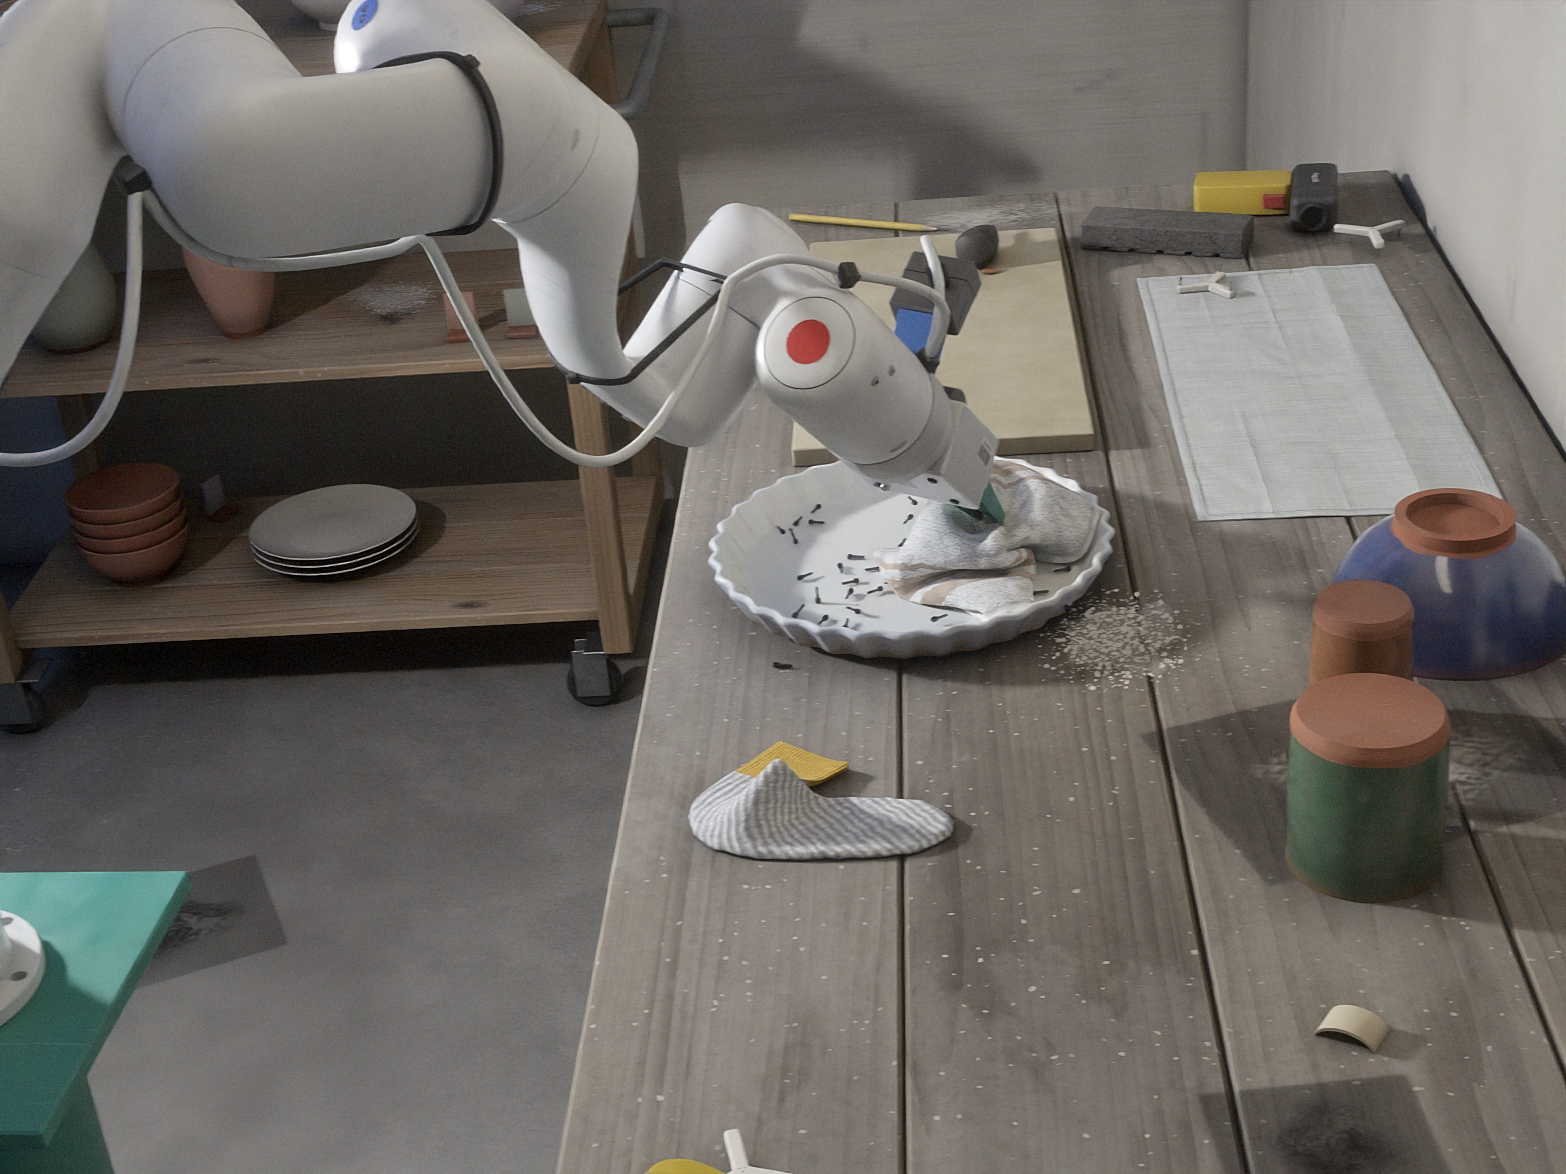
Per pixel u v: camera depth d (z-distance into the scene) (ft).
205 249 3.398
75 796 10.150
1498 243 6.097
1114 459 5.679
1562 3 5.380
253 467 11.934
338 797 9.970
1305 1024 3.756
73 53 3.446
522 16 9.809
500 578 10.598
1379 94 7.606
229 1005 8.740
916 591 5.044
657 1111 3.693
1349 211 7.093
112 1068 8.465
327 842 9.667
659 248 11.274
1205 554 5.206
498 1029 8.482
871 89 10.855
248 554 11.026
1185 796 4.361
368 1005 8.671
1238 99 10.810
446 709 10.558
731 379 4.245
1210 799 4.346
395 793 9.962
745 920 4.125
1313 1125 3.547
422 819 9.764
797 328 4.136
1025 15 10.662
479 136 3.440
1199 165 10.969
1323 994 3.819
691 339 4.214
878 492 5.551
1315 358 6.116
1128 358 6.226
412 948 8.964
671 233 11.235
